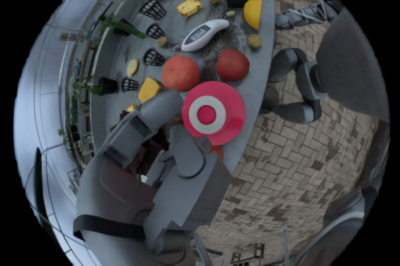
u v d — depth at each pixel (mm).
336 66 68
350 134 454
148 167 155
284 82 798
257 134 996
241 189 1162
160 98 73
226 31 193
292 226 930
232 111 144
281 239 1033
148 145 160
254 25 143
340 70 61
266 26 154
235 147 246
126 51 322
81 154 1615
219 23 163
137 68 304
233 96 141
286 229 979
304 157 825
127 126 67
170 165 99
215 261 2212
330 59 77
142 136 78
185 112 171
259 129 981
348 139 480
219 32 201
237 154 247
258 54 185
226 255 1752
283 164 935
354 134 402
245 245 1376
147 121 75
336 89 94
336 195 544
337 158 595
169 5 216
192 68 184
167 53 259
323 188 701
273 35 156
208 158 51
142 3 247
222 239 1533
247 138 233
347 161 482
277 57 312
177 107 80
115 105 396
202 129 142
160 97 73
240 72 162
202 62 233
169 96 74
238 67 156
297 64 252
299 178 868
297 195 890
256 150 1026
